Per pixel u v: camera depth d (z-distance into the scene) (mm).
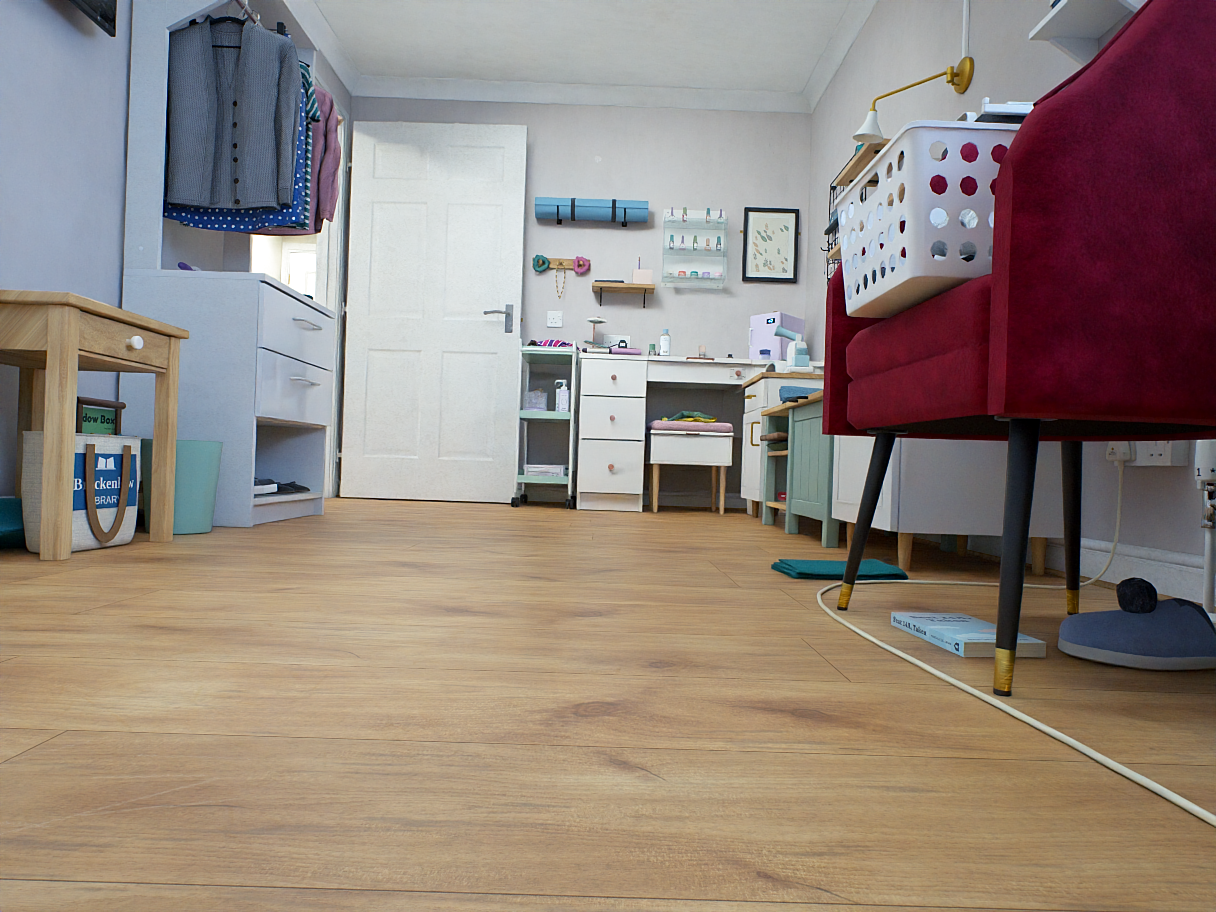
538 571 1467
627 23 3359
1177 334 690
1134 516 1460
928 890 383
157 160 2141
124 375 2139
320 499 2685
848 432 1159
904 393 935
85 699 630
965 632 939
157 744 539
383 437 3810
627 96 3956
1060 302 683
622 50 3579
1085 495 1611
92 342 1472
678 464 3680
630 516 3182
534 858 401
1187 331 691
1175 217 689
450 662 784
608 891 372
